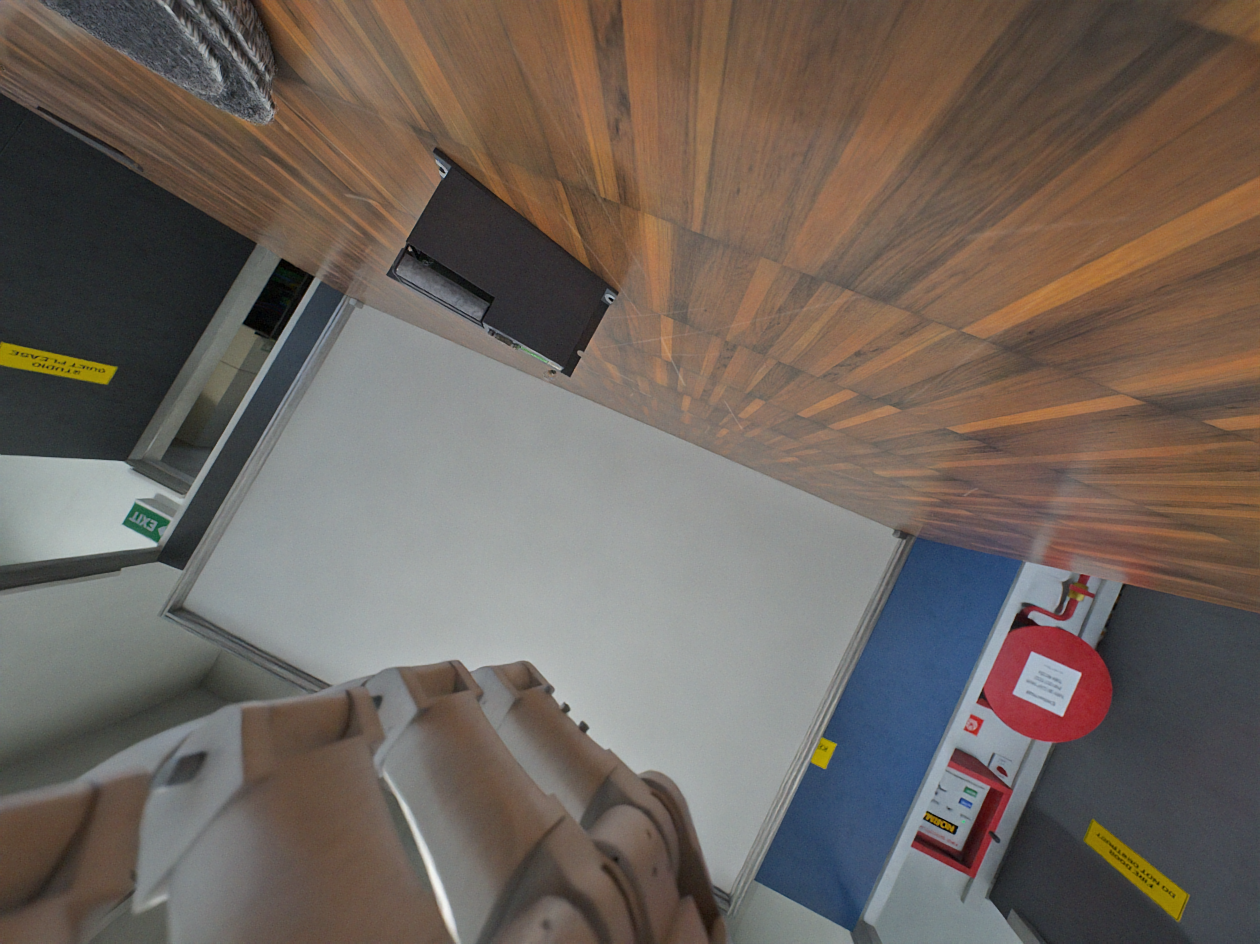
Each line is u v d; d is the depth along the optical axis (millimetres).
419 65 111
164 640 1237
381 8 98
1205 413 113
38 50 218
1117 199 72
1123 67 56
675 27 75
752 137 90
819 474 458
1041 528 292
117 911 872
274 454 721
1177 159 63
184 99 199
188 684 1392
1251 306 80
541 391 705
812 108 79
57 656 1002
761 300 154
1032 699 1082
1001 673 1094
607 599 667
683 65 81
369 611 686
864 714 935
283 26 119
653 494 678
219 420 3551
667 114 93
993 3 55
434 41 101
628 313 225
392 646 679
